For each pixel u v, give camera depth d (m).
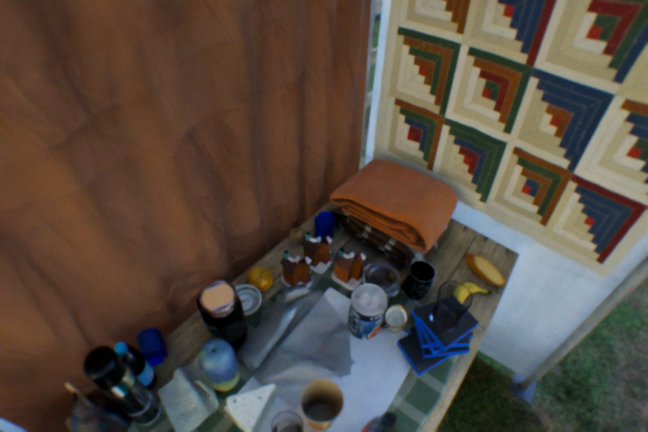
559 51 0.751
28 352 0.594
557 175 0.910
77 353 0.668
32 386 0.644
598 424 1.319
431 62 1.003
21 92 0.417
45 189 0.509
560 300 1.171
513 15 0.780
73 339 0.650
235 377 0.717
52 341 0.610
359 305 0.807
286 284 0.973
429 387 0.767
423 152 1.189
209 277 0.962
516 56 0.827
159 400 0.727
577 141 0.827
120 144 0.602
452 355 0.812
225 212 0.940
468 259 1.050
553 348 1.283
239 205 0.946
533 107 0.863
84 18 0.457
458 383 0.773
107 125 0.568
